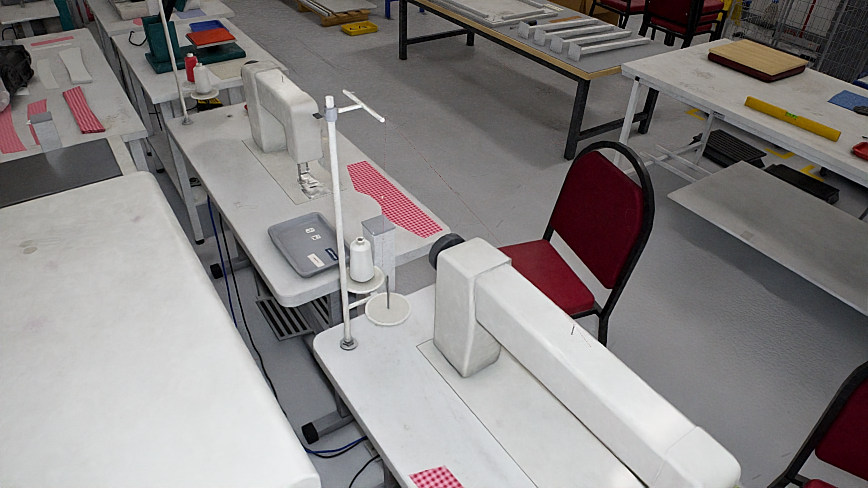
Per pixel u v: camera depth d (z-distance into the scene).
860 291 2.377
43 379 0.823
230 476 0.719
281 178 1.913
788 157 3.781
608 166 1.841
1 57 2.120
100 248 1.065
